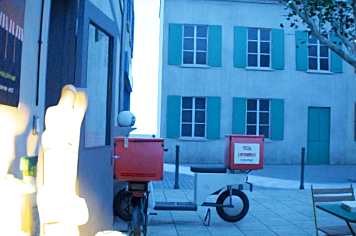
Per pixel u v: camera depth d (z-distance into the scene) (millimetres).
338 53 12801
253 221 6878
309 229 6247
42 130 2189
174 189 10550
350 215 3147
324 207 3530
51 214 1108
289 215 7372
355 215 3139
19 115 1754
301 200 9031
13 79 1640
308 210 7839
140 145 4357
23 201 1394
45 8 2133
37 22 1987
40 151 2151
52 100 3135
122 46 8784
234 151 6517
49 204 1126
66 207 1123
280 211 7764
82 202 1393
